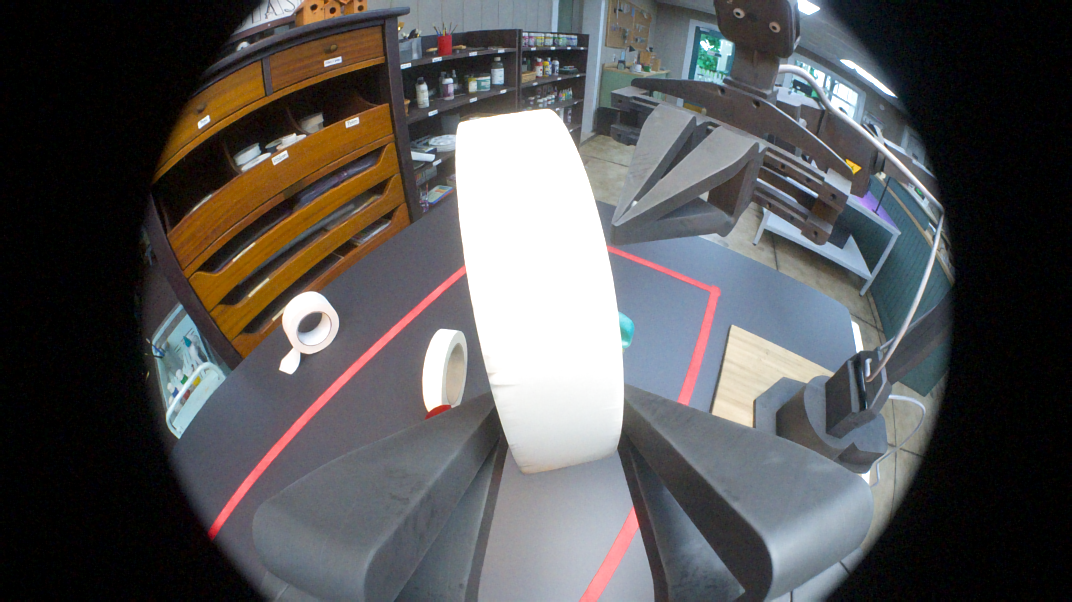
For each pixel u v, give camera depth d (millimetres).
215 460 298
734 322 569
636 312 579
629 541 315
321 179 788
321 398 423
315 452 361
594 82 3553
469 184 57
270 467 326
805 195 139
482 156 60
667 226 130
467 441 56
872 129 143
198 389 503
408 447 51
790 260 2254
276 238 609
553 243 54
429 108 1296
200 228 401
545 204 56
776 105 151
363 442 385
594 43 3189
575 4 2986
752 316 582
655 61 4160
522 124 67
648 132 133
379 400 434
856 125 131
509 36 1479
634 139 191
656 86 172
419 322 543
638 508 66
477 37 1548
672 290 624
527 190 56
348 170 783
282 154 537
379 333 521
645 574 283
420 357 493
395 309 561
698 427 54
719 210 140
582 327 55
